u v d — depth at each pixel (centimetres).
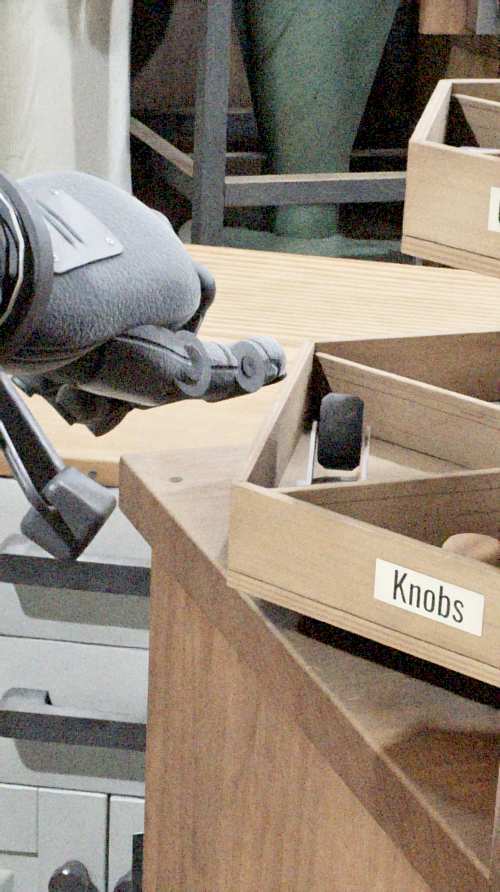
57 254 66.8
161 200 353.6
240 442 166.0
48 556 159.2
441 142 113.9
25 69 289.6
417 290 208.1
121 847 172.0
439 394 122.7
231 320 194.5
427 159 102.6
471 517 112.1
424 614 101.0
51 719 164.1
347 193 311.4
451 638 100.6
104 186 72.2
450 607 100.1
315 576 104.3
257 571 106.3
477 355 132.2
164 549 123.3
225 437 166.8
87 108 297.8
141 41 342.2
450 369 131.7
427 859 94.3
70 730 164.3
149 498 124.9
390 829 97.7
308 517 103.5
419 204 103.5
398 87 355.6
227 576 107.5
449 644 100.7
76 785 170.4
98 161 302.3
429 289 208.7
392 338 129.2
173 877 131.5
